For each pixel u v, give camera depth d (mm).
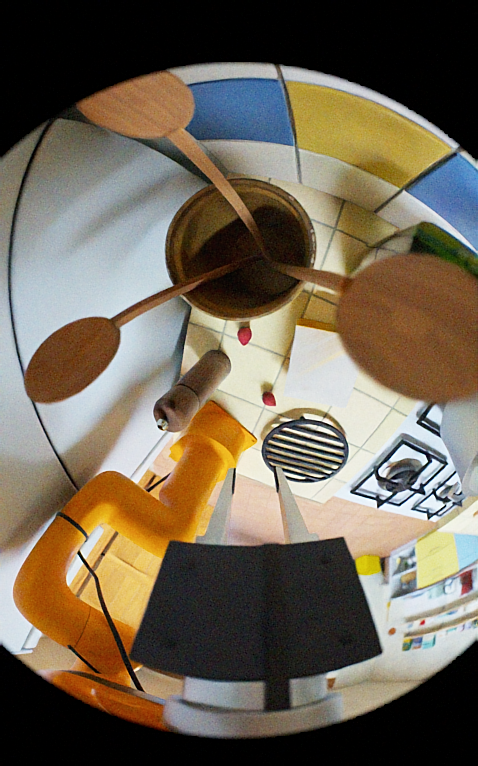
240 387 387
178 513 271
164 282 270
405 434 372
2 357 89
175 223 128
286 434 390
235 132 80
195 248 174
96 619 101
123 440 338
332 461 397
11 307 85
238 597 70
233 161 147
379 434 349
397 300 53
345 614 51
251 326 322
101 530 328
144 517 235
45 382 87
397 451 400
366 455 383
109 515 215
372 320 63
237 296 223
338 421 363
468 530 416
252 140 92
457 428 223
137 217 152
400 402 304
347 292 73
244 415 418
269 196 110
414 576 1490
